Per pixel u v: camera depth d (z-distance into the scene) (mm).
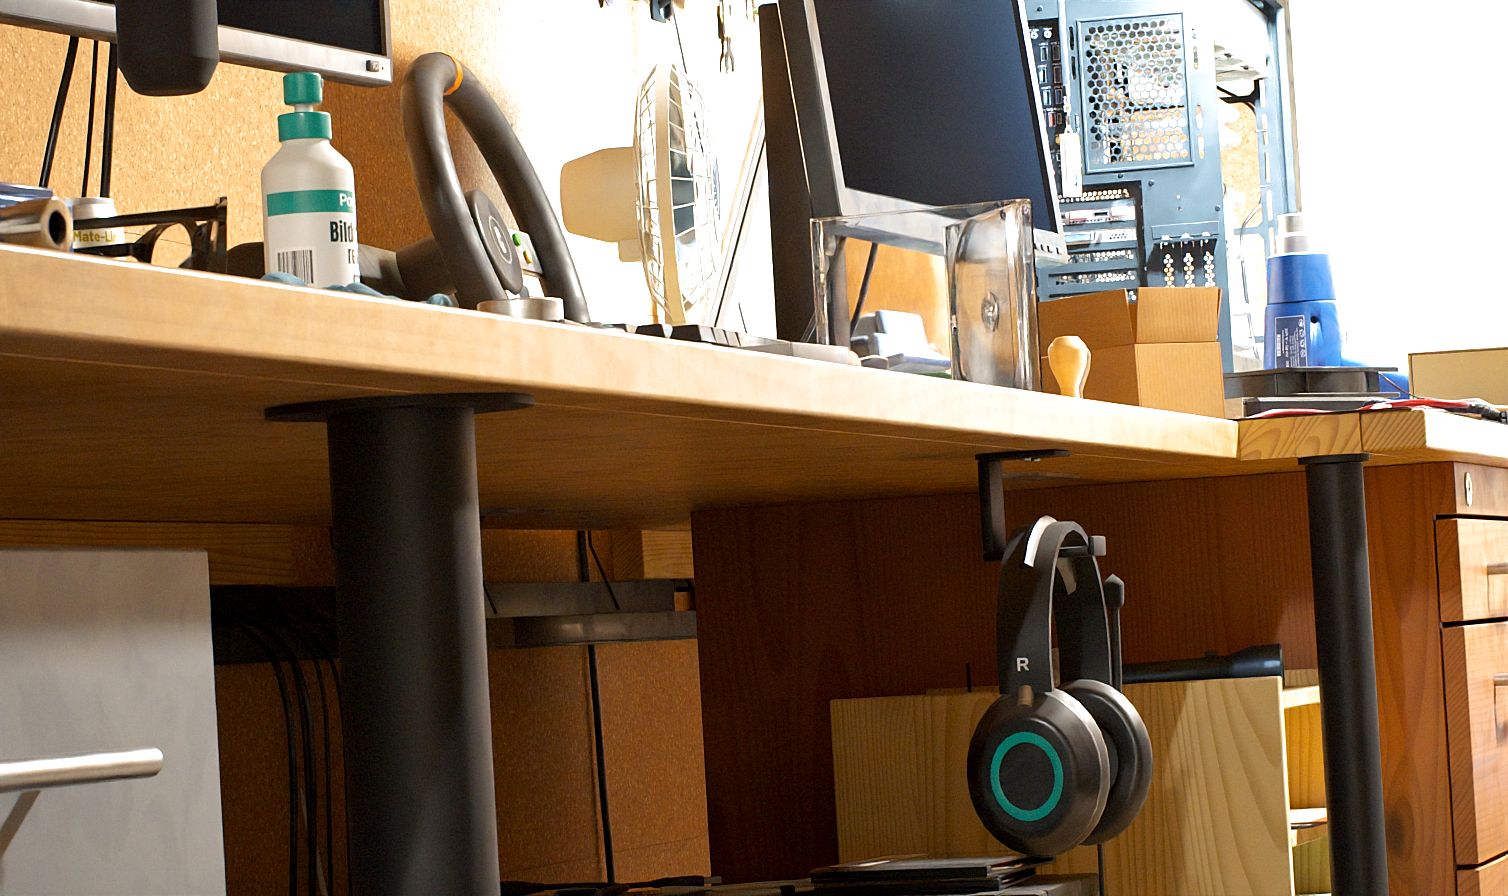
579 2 4150
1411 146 5339
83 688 1558
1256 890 3166
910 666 3537
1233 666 3317
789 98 3813
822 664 3558
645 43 4327
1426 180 5333
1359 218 5355
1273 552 3454
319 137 1989
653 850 4193
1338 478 3125
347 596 1809
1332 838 3127
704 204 4471
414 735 1795
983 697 3227
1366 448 3113
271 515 3131
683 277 3341
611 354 1871
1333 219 5364
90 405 1728
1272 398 3526
